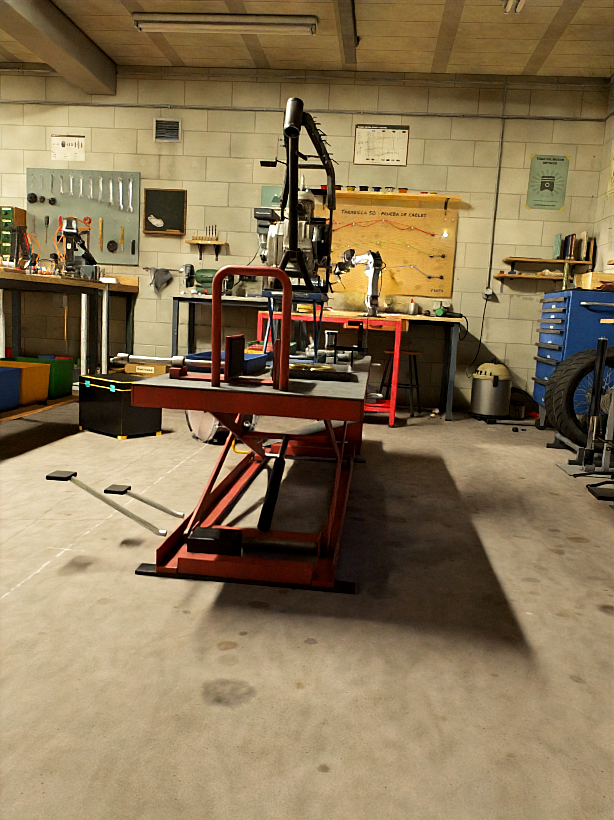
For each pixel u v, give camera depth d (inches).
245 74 217.23
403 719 50.47
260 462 127.87
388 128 215.22
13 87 224.89
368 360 124.78
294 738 47.48
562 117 210.02
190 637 61.12
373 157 216.90
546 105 209.97
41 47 182.96
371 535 92.55
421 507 107.77
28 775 42.29
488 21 173.07
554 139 211.13
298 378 82.61
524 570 82.62
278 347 69.93
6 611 64.12
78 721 48.00
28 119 225.91
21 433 148.13
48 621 62.61
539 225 215.16
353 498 110.79
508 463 145.84
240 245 225.08
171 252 227.62
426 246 218.49
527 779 44.58
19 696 50.60
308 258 100.23
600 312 165.63
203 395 67.79
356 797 42.01
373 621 66.43
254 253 225.01
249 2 170.07
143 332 232.44
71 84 222.94
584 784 44.41
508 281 218.49
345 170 218.47
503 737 48.97
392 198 216.55
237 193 222.78
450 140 214.11
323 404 66.75
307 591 72.70
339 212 219.59
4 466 118.61
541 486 126.57
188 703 50.94
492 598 73.65
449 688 55.09
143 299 230.81
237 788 42.20
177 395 68.05
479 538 93.91
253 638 61.60
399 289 221.22
